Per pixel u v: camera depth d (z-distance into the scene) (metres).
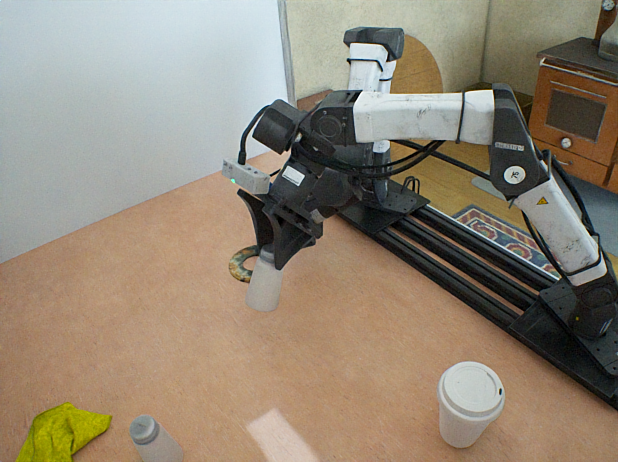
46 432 0.626
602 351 0.648
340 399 0.683
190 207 1.174
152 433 0.548
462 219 2.263
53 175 1.031
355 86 0.806
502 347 0.732
